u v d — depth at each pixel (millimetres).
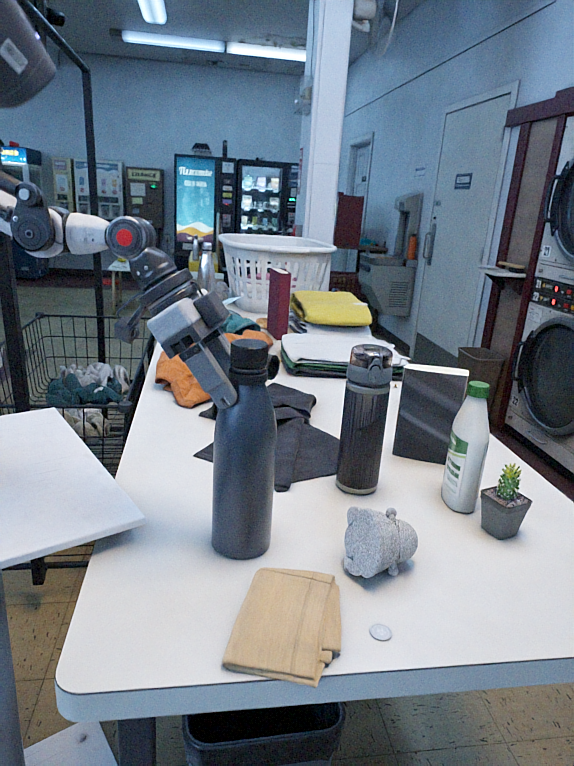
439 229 4398
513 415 3301
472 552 748
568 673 588
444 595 661
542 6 3095
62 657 539
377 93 6046
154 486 862
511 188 3345
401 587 670
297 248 2090
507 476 764
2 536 658
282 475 905
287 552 722
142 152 7975
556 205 2850
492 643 592
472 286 3850
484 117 3717
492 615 633
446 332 4247
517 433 3271
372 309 6117
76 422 2028
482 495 790
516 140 3352
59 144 7786
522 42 3302
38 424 971
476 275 3796
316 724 1078
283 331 1802
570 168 2763
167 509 802
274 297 1816
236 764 899
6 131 7639
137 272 619
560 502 895
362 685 549
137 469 911
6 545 643
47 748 1308
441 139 4374
